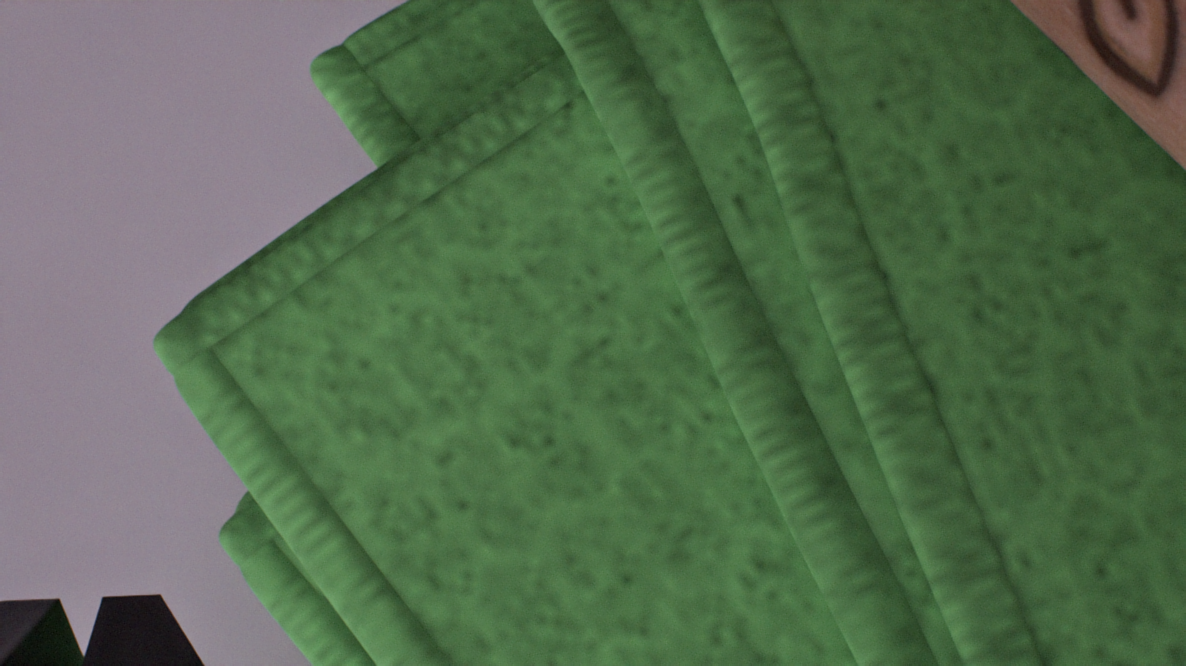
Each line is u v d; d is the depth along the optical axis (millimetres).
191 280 249
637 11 214
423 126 230
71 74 261
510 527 195
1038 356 190
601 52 211
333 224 208
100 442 241
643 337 202
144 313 248
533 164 210
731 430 197
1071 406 188
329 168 254
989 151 199
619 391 200
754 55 204
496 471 197
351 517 196
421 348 202
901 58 203
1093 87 200
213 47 261
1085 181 197
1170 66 186
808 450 192
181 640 127
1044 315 192
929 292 194
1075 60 194
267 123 257
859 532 189
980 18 204
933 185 198
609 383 200
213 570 235
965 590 183
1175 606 180
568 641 190
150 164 255
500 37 235
